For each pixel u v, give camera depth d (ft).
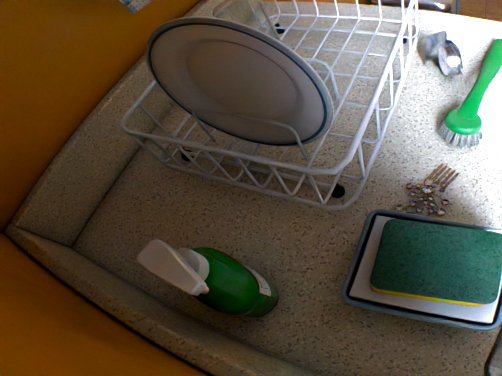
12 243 1.138
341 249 1.118
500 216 0.996
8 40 0.977
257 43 0.838
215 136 1.540
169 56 1.048
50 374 0.390
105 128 1.433
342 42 1.637
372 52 1.542
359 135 0.905
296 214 1.233
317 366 0.939
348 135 1.339
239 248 1.228
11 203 1.208
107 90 1.443
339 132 1.359
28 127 1.182
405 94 1.361
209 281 0.827
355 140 0.901
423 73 1.391
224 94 1.192
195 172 1.362
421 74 1.391
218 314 1.120
